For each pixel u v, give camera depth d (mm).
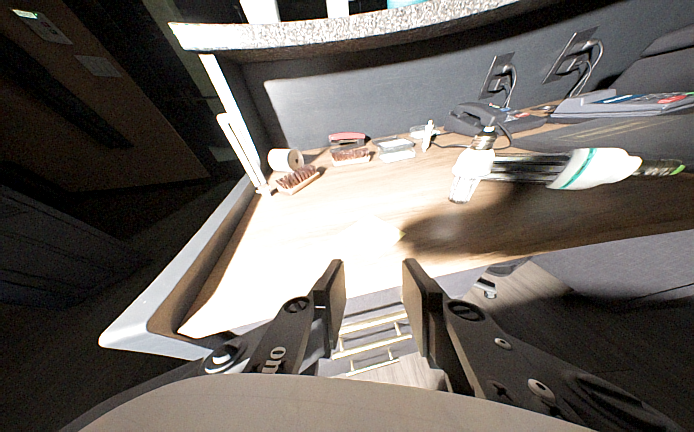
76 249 1079
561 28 616
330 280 75
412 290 74
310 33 370
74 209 2240
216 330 190
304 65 522
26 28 1682
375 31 387
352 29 378
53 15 1650
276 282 203
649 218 223
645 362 684
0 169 2068
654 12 661
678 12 680
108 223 1900
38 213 988
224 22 1776
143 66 1878
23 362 931
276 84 536
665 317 782
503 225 235
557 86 728
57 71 1810
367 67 553
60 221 1031
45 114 1969
